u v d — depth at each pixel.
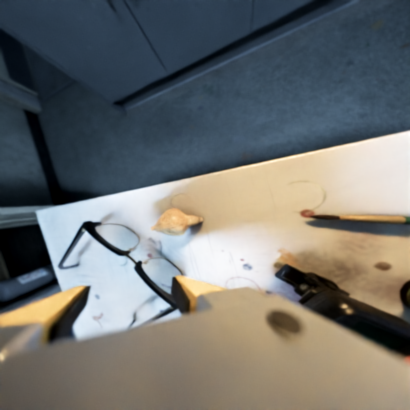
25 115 1.440
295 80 0.792
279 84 0.818
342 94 0.739
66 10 0.543
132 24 0.610
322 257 0.110
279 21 0.713
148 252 0.165
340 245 0.106
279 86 0.819
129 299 0.187
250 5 0.603
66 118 1.397
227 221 0.130
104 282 0.198
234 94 0.899
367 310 0.069
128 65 0.775
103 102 1.228
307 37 0.751
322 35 0.732
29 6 0.520
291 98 0.809
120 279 0.187
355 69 0.711
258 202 0.119
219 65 0.898
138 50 0.711
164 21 0.615
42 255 1.898
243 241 0.128
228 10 0.609
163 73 0.850
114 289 0.194
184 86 0.990
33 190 1.378
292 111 0.817
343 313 0.068
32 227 1.878
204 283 0.065
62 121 1.420
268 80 0.832
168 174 1.127
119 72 0.807
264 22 0.669
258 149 0.900
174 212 0.123
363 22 0.680
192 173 1.062
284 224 0.116
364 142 0.094
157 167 1.150
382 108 0.701
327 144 0.788
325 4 0.672
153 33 0.651
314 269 0.113
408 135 0.087
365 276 0.103
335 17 0.708
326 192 0.104
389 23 0.655
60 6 0.530
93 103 1.265
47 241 0.229
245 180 0.120
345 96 0.737
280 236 0.118
